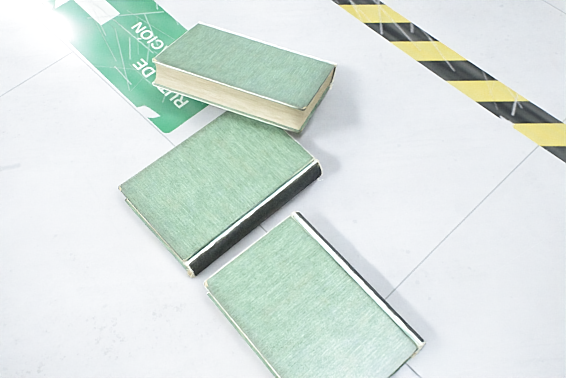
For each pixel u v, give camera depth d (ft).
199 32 2.557
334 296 2.036
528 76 2.626
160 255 2.225
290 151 2.312
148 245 2.244
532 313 2.131
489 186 2.369
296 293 2.041
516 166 2.413
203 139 2.336
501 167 2.411
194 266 2.105
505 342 2.082
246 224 2.181
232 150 2.313
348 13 2.801
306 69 2.452
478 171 2.401
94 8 2.802
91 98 2.563
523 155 2.437
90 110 2.534
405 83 2.609
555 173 2.398
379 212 2.313
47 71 2.628
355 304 2.024
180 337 2.082
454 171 2.401
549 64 2.657
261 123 2.373
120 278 2.183
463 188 2.365
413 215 2.308
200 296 2.151
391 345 1.960
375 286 2.172
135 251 2.233
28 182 2.369
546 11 2.801
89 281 2.178
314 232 2.149
